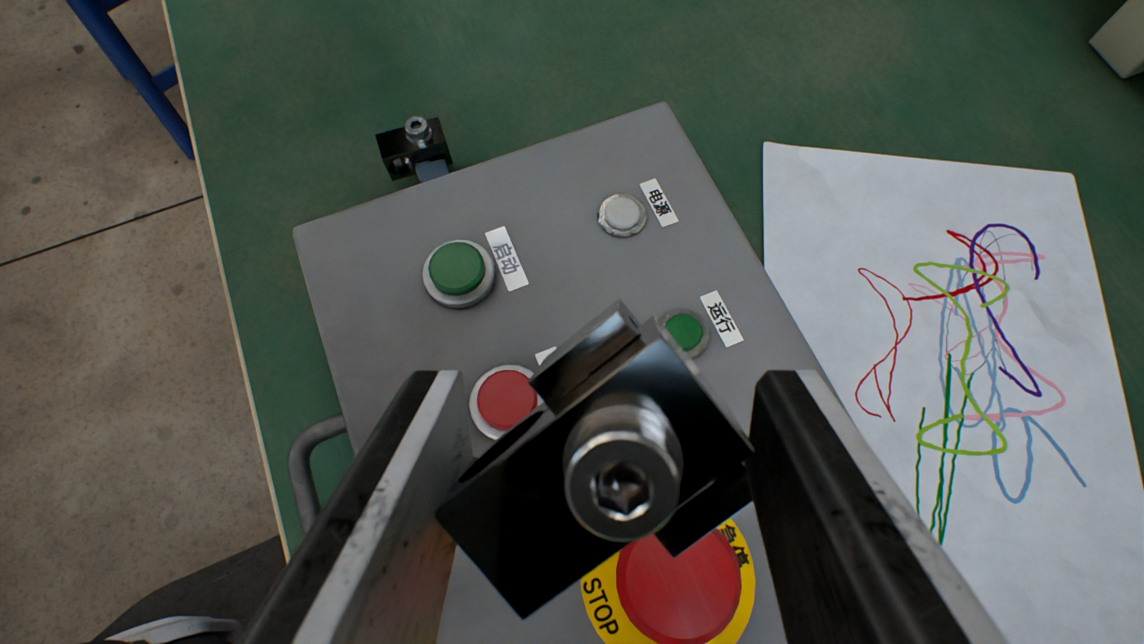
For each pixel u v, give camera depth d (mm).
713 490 101
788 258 385
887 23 459
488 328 253
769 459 87
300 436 239
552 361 101
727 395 243
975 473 337
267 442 343
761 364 248
